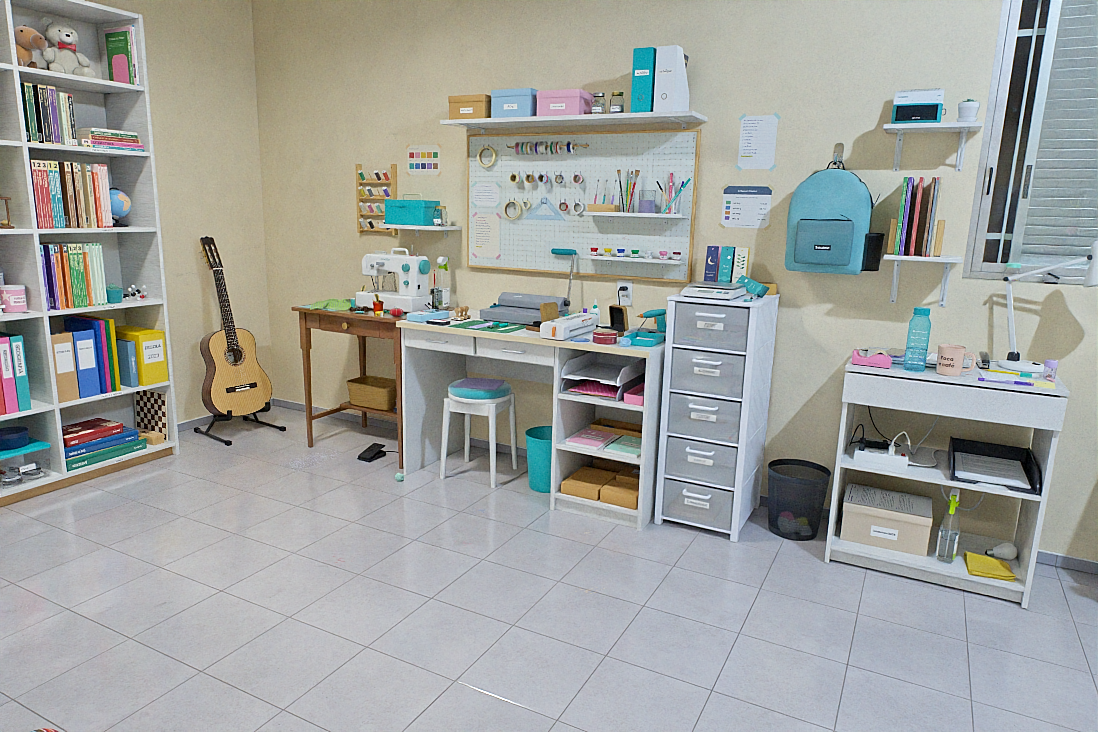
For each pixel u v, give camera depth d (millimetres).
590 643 2178
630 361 3224
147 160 3379
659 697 1945
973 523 2853
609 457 2954
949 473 2516
